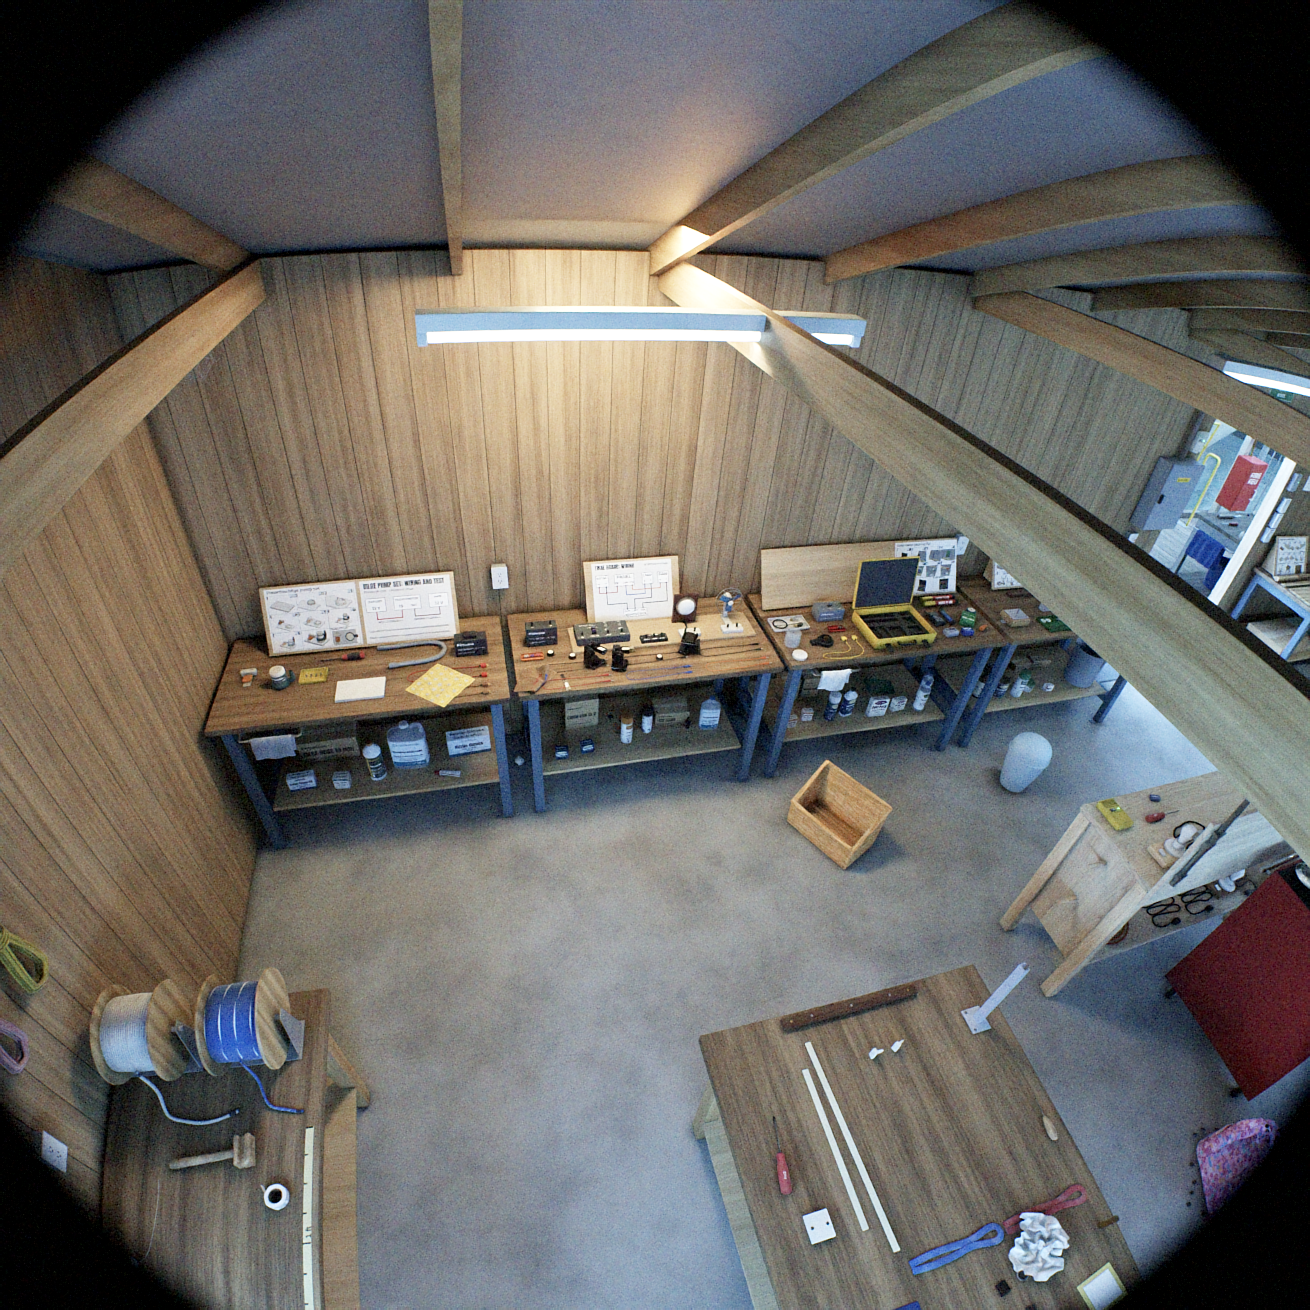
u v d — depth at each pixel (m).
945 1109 1.867
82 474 1.107
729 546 3.577
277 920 3.027
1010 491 1.012
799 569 3.675
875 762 4.071
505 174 1.660
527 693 3.037
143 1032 1.622
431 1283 2.027
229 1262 1.428
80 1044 1.629
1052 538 0.943
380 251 2.365
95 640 2.032
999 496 1.037
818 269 2.768
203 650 2.916
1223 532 5.122
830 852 3.505
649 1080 2.627
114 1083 1.609
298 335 2.457
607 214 2.108
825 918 3.241
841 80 1.111
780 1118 1.841
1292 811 0.636
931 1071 1.955
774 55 1.025
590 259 2.549
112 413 1.220
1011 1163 1.747
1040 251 2.421
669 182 1.774
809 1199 1.679
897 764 4.069
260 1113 1.733
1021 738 3.797
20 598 1.648
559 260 2.525
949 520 1.163
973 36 0.839
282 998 1.875
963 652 4.602
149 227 1.434
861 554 3.747
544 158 1.551
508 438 2.932
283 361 2.502
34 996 1.477
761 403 3.107
